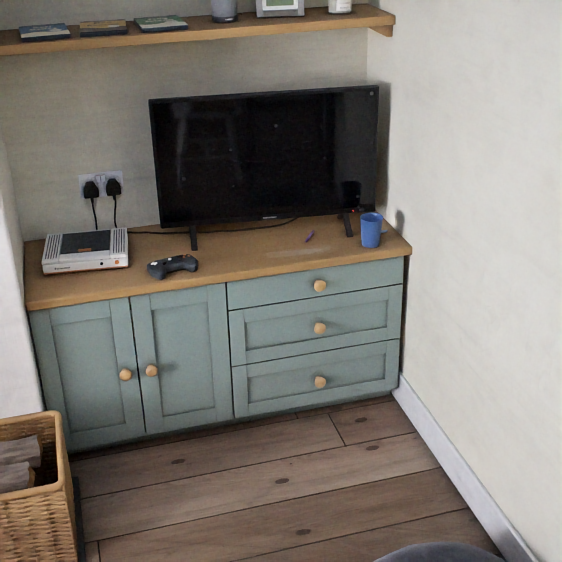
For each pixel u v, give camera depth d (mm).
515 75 1956
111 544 2434
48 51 2343
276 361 2776
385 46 2690
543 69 1841
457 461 2568
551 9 1779
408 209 2699
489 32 2043
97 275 2577
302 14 2590
